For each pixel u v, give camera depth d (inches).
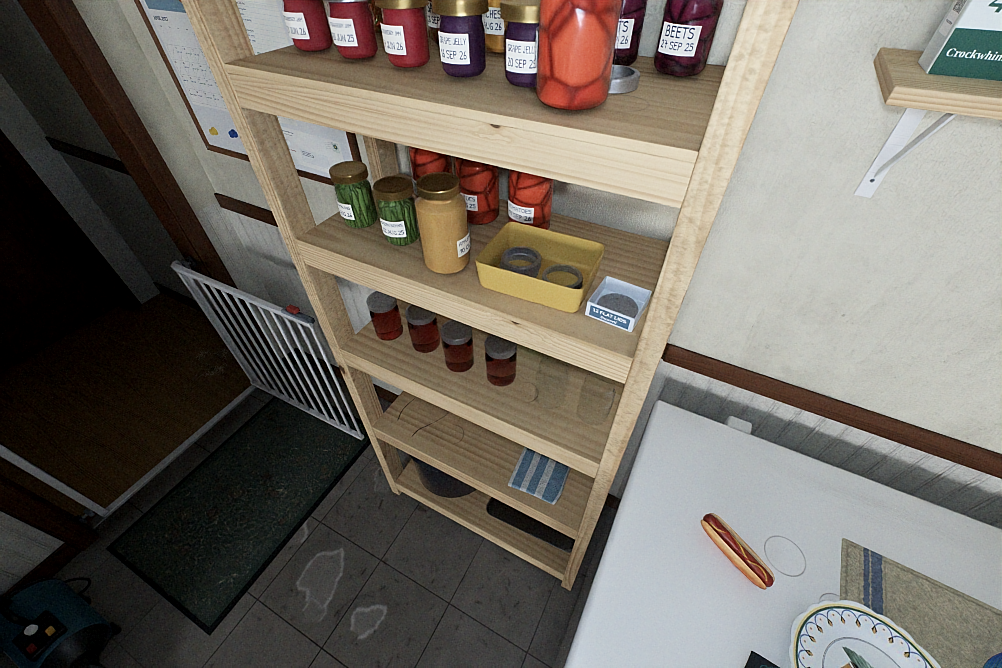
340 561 63.38
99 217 90.88
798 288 33.38
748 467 37.61
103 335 96.12
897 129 24.80
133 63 51.32
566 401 40.38
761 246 32.66
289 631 57.33
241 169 57.83
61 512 61.16
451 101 21.58
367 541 65.36
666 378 45.96
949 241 27.12
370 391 52.79
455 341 39.22
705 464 37.81
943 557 32.48
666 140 18.12
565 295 27.95
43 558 60.39
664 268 21.26
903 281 29.73
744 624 29.48
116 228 93.63
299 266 37.88
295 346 88.95
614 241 35.30
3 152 75.40
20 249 84.34
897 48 22.89
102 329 97.46
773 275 33.64
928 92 17.91
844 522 34.30
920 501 35.50
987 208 25.28
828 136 26.59
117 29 49.09
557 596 60.22
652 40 27.64
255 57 27.54
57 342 94.60
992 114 17.46
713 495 35.85
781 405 41.21
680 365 43.28
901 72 19.67
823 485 36.46
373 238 35.59
